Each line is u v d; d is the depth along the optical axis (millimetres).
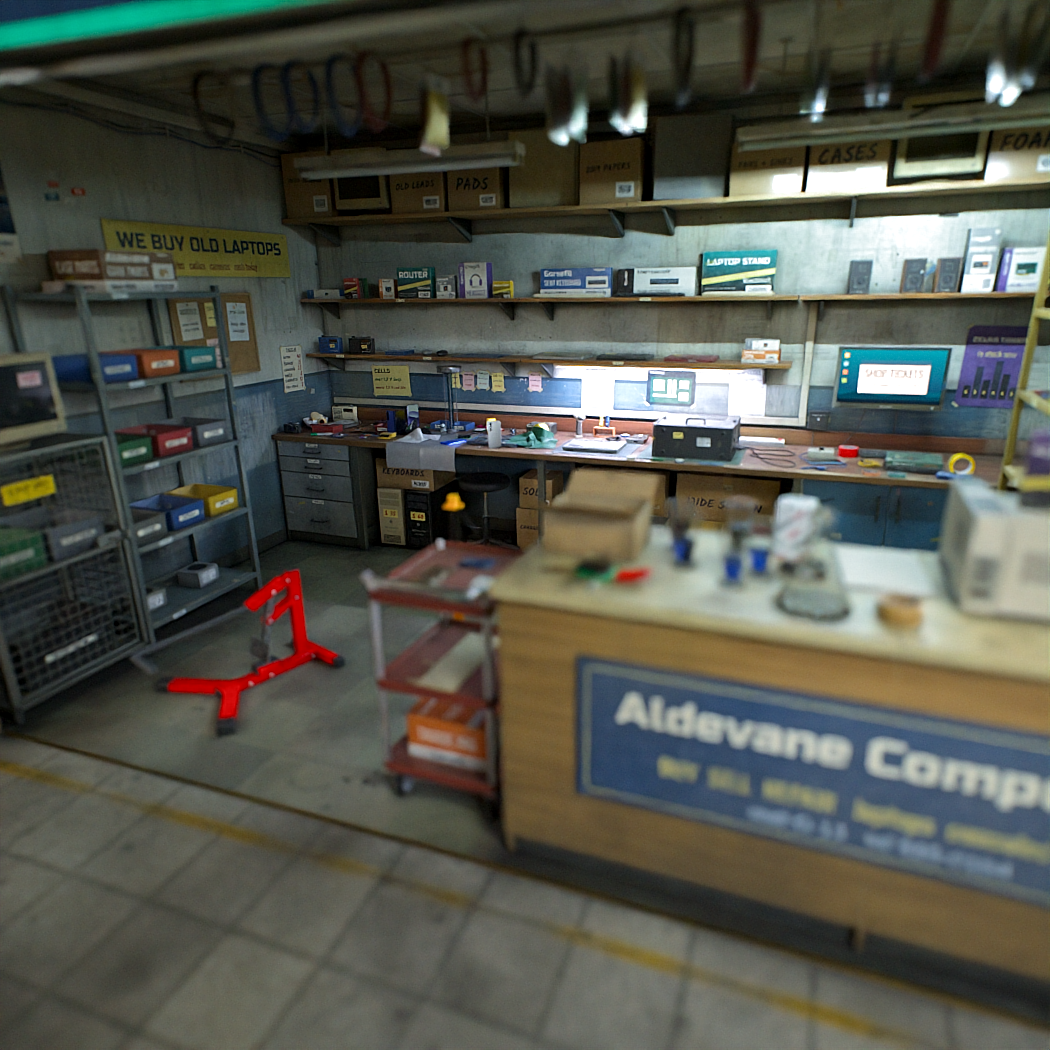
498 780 2347
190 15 1686
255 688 3240
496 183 4210
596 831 2117
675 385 4523
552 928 2020
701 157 3872
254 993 1854
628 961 1921
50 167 3374
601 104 4030
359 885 2173
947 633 1660
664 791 1984
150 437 3495
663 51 3122
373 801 2521
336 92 3721
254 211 4553
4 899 2158
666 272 4297
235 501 4058
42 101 3319
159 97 3816
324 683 3271
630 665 1906
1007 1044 1718
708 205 3986
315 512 4963
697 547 2212
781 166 3686
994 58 1801
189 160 4072
